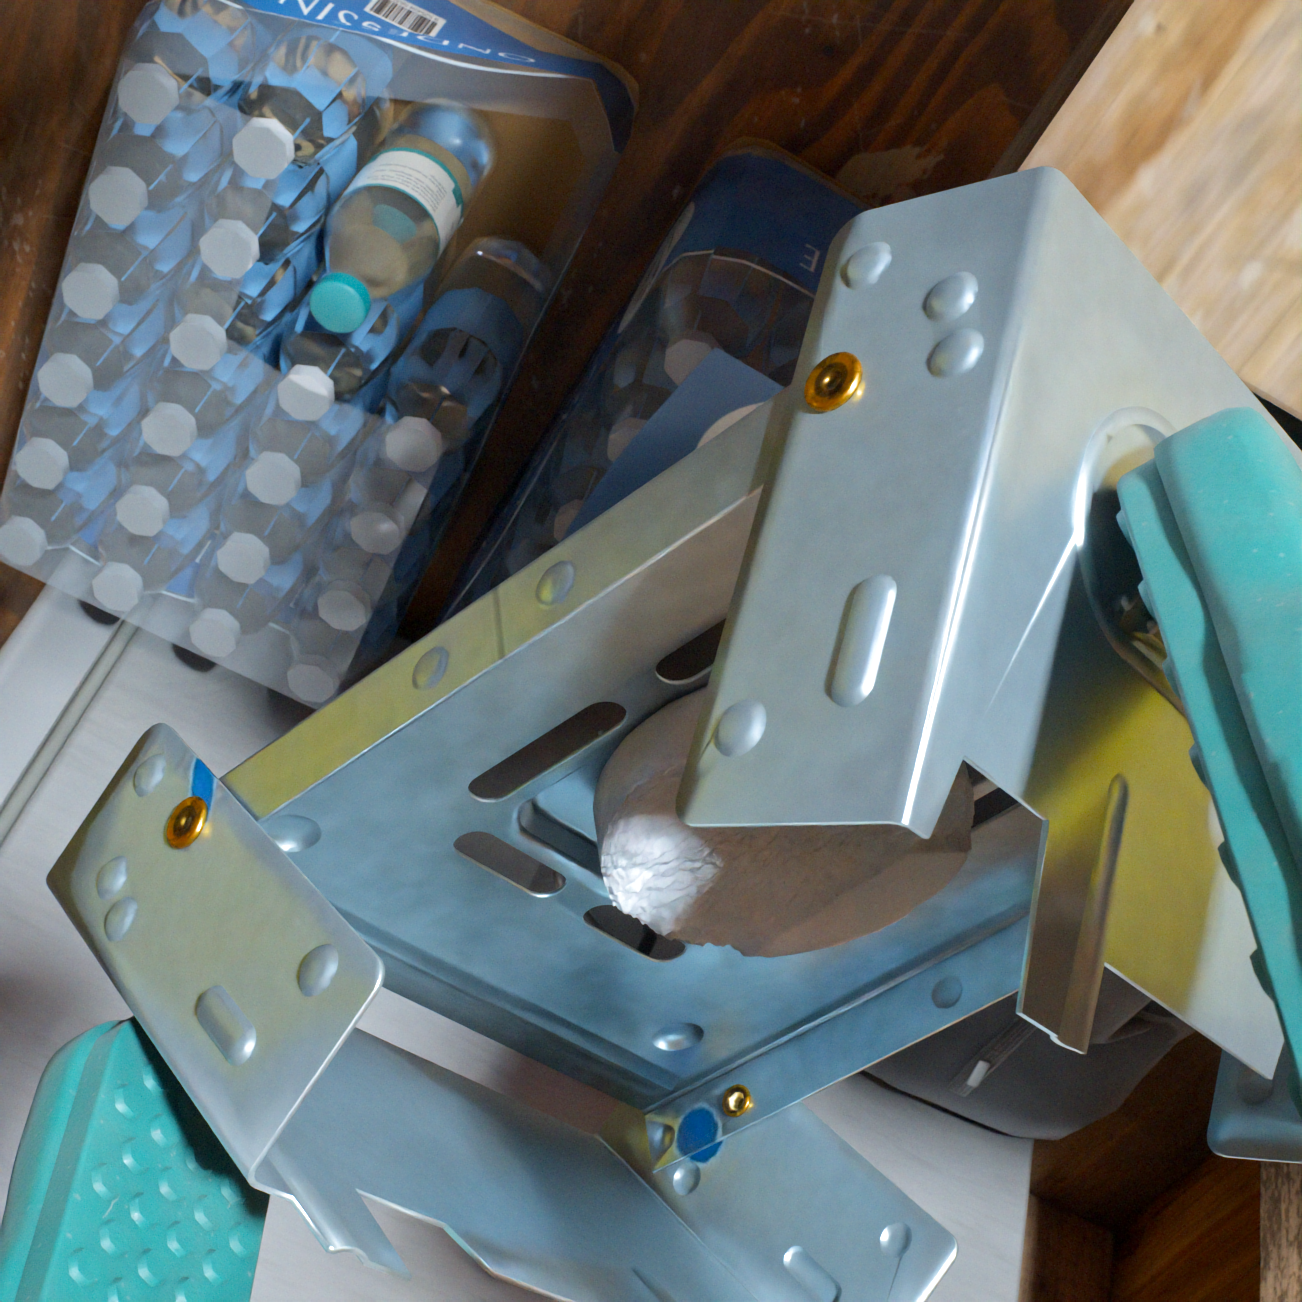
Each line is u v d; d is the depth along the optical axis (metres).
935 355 0.140
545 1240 0.183
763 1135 0.220
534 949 0.203
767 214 1.128
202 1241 0.166
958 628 0.130
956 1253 0.198
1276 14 0.298
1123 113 0.313
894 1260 0.202
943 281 0.143
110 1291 0.154
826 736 0.132
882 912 0.192
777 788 0.132
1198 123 0.311
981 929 0.211
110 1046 0.169
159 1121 0.168
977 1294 1.281
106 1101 0.165
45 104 1.275
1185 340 0.154
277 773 0.172
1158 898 0.145
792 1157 0.216
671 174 1.219
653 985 0.211
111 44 1.240
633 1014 0.215
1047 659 0.137
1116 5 0.310
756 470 0.150
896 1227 0.204
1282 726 0.111
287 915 0.160
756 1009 0.217
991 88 1.145
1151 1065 1.328
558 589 0.158
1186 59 0.306
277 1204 1.111
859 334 0.147
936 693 0.128
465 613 0.165
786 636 0.138
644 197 1.232
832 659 0.134
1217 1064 1.518
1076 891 0.138
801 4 1.138
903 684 0.129
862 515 0.139
